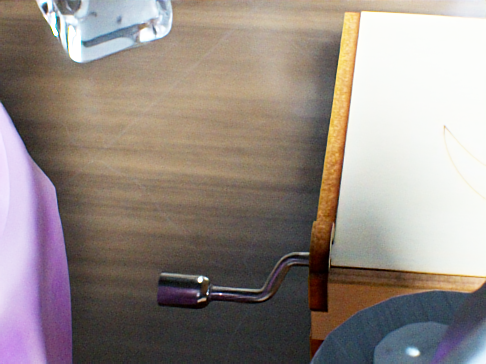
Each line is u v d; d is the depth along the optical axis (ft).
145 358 0.746
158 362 0.743
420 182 0.626
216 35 0.968
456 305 0.271
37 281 0.389
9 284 0.360
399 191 0.623
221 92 0.918
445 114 0.662
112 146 0.883
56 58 0.960
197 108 0.907
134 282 0.790
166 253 0.806
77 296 0.784
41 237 0.417
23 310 0.372
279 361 0.738
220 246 0.808
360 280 0.582
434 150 0.643
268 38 0.961
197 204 0.836
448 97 0.672
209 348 0.748
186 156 0.871
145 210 0.835
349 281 0.582
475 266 0.584
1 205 0.381
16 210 0.386
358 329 0.272
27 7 1.013
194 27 0.977
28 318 0.377
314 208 0.827
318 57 0.940
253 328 0.757
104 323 0.767
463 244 0.594
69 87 0.934
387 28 0.719
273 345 0.747
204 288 0.668
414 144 0.647
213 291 0.671
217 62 0.944
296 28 0.968
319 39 0.956
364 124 0.660
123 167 0.867
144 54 0.956
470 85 0.678
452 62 0.693
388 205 0.616
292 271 0.788
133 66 0.947
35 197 0.410
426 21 0.722
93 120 0.905
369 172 0.634
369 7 0.982
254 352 0.744
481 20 0.720
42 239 0.424
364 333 0.270
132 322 0.766
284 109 0.900
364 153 0.644
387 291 0.581
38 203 0.417
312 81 0.921
